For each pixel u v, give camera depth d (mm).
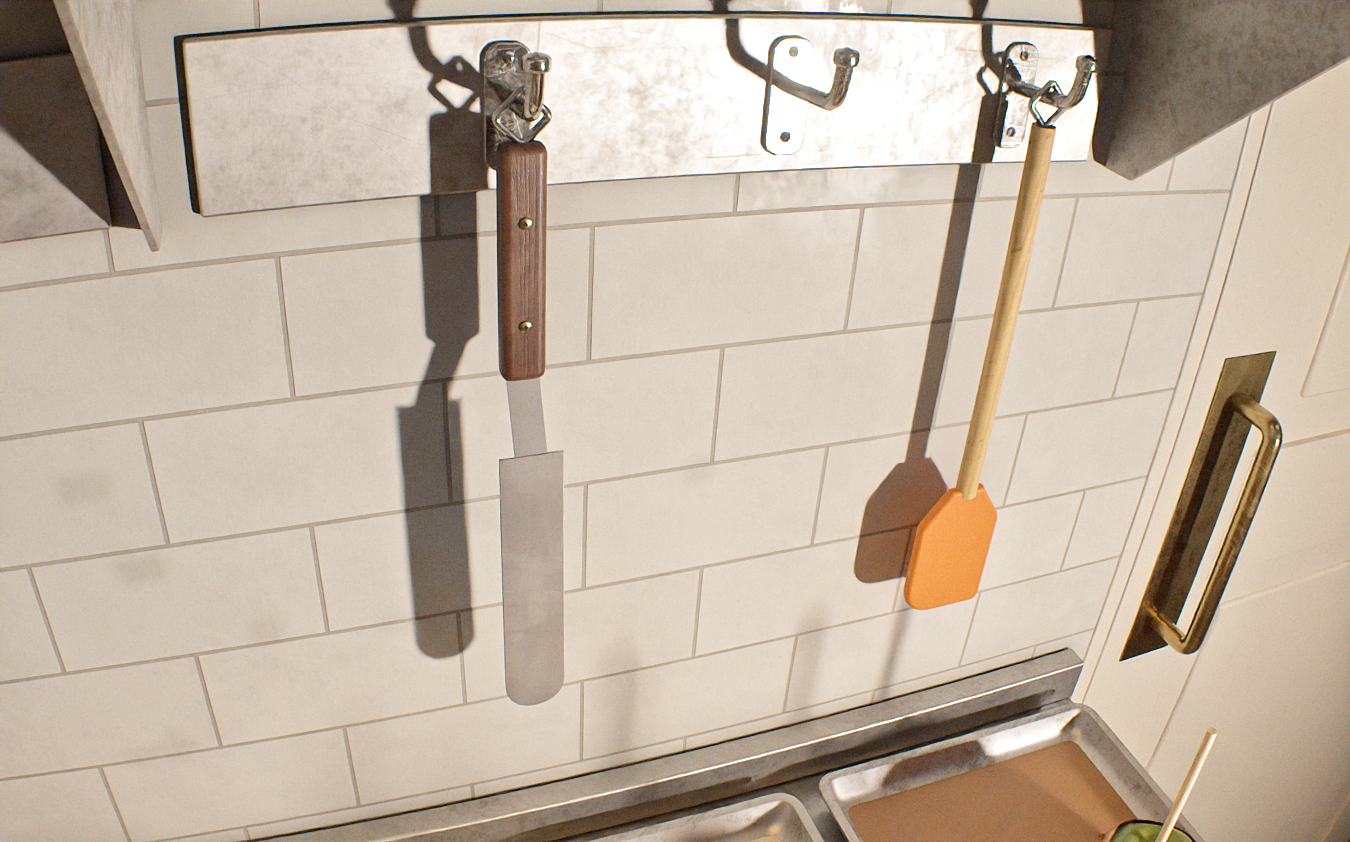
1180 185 663
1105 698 945
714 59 508
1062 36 568
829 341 625
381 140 472
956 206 608
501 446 582
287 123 452
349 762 659
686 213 551
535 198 473
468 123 482
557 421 587
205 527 542
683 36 496
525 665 594
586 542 636
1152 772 1070
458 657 646
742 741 772
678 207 548
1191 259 700
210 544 548
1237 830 1268
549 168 507
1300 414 854
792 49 514
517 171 463
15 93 401
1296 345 804
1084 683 913
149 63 423
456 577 615
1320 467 896
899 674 808
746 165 543
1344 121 691
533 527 548
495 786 715
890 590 754
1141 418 762
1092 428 747
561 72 485
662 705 731
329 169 469
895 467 695
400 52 455
